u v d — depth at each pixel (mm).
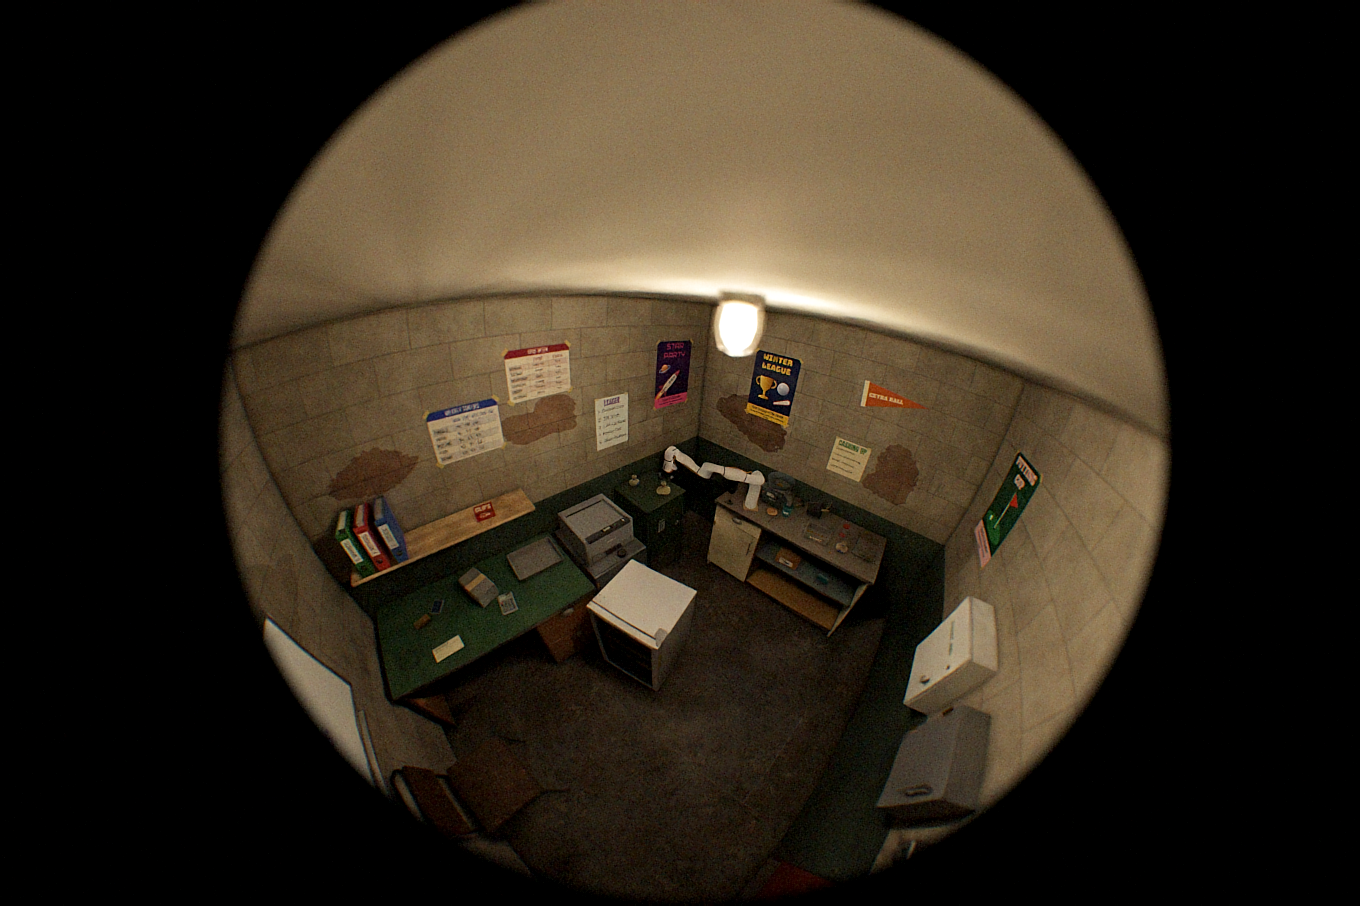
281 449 544
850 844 363
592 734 1264
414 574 1252
